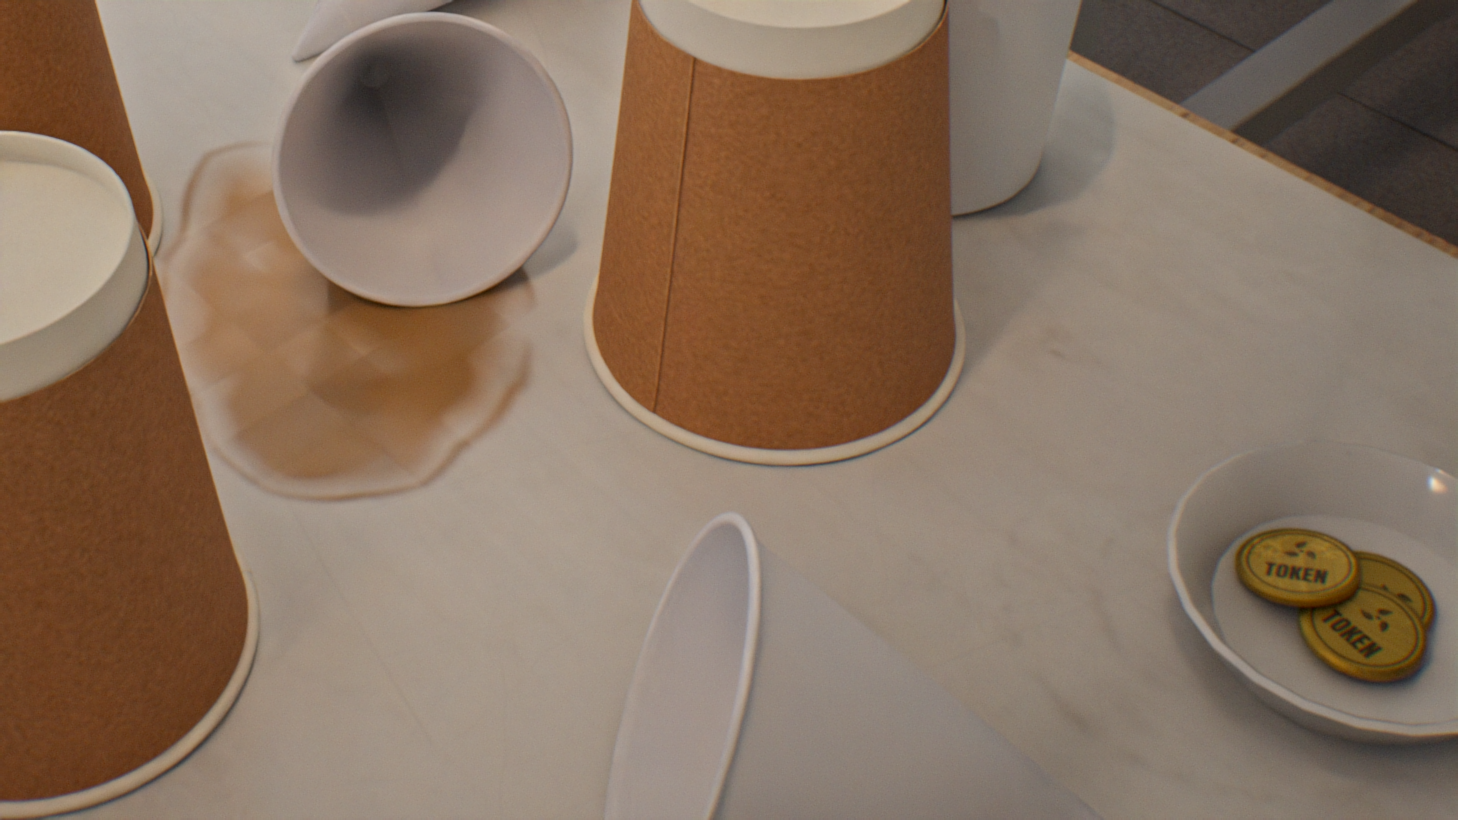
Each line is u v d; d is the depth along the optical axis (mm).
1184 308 555
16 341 403
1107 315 554
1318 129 1781
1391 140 1766
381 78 643
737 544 441
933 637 478
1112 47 1880
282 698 474
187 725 463
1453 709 453
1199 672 468
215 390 547
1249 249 571
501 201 584
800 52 470
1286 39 1514
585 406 538
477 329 561
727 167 487
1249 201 585
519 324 562
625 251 523
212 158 621
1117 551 495
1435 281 558
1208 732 456
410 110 628
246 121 633
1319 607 469
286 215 556
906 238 501
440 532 508
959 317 551
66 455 418
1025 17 546
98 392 417
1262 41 1877
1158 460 515
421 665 479
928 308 517
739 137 482
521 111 580
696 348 513
